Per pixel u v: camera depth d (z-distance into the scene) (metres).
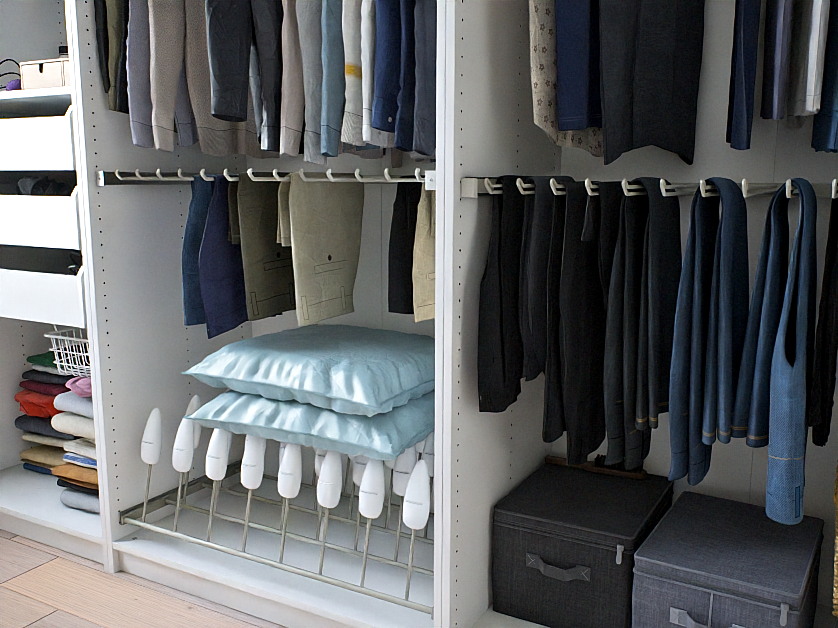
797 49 1.550
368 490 1.748
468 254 1.553
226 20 1.673
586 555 1.646
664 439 1.935
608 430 1.565
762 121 1.728
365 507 1.749
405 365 1.797
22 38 2.568
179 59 1.942
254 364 1.859
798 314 1.302
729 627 1.435
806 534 1.627
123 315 2.082
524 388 1.873
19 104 2.250
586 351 1.629
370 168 2.226
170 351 2.234
